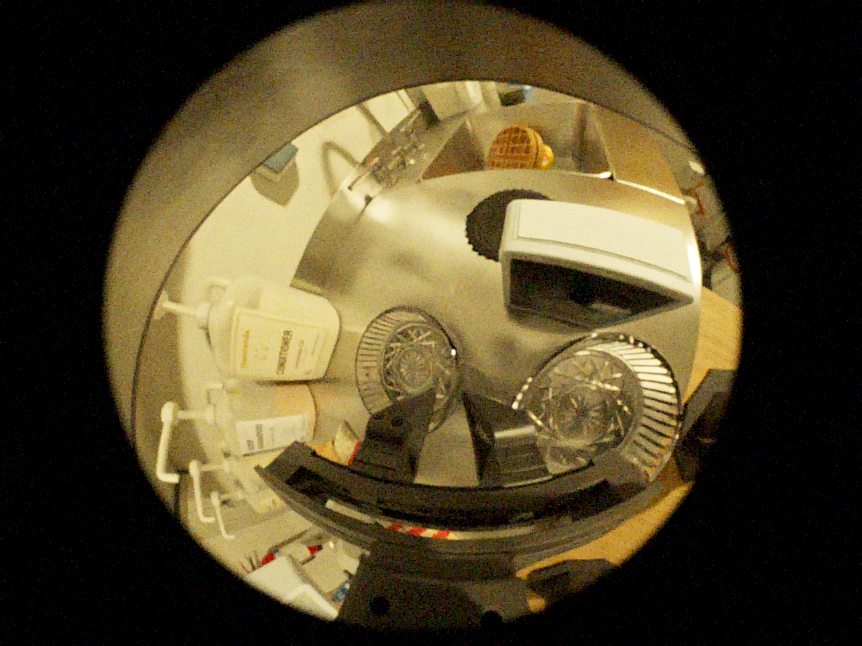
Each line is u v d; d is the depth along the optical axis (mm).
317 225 285
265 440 168
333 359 260
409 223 224
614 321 54
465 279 152
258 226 195
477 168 380
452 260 165
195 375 134
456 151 283
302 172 209
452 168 302
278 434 192
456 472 107
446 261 169
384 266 230
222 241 146
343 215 321
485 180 163
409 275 196
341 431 205
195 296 126
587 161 133
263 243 218
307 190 240
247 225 176
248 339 136
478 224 155
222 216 128
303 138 165
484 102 225
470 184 176
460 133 260
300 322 197
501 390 111
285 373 196
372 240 274
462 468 106
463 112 262
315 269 324
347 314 260
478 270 146
